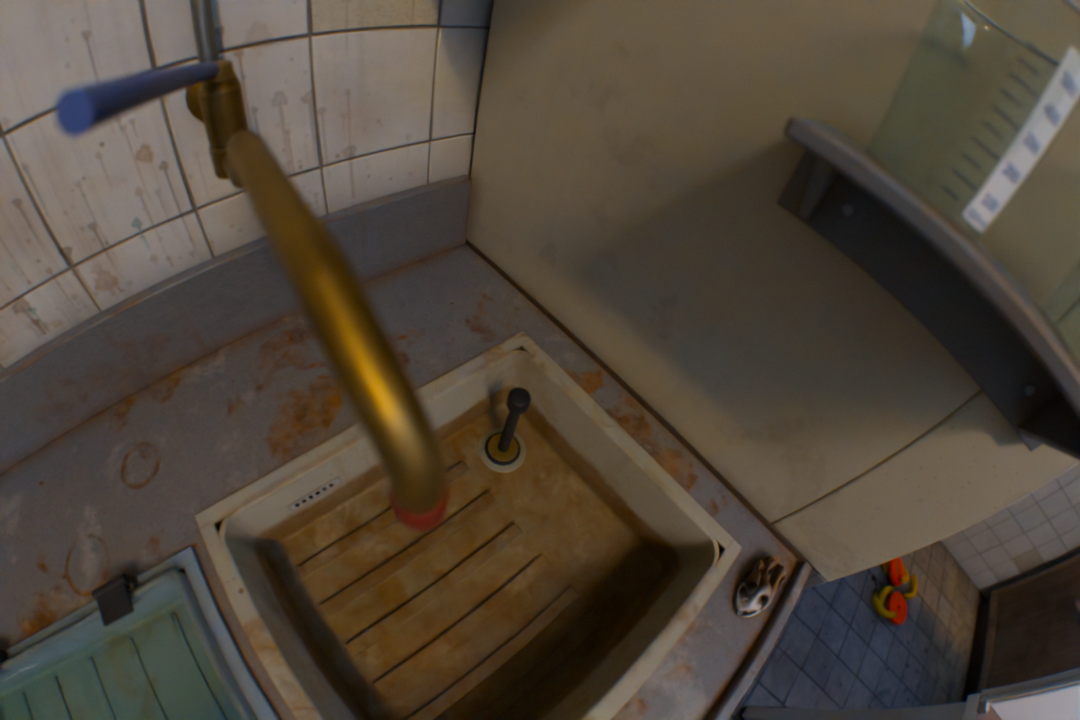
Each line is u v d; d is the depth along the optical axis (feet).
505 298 1.846
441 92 1.440
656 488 1.352
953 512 0.678
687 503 1.303
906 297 0.659
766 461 1.215
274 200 0.416
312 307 0.359
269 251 1.297
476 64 1.438
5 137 0.442
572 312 1.705
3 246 0.575
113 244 0.898
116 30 0.531
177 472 1.043
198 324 1.244
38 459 0.860
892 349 0.753
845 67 0.575
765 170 0.854
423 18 1.145
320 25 0.943
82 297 0.890
